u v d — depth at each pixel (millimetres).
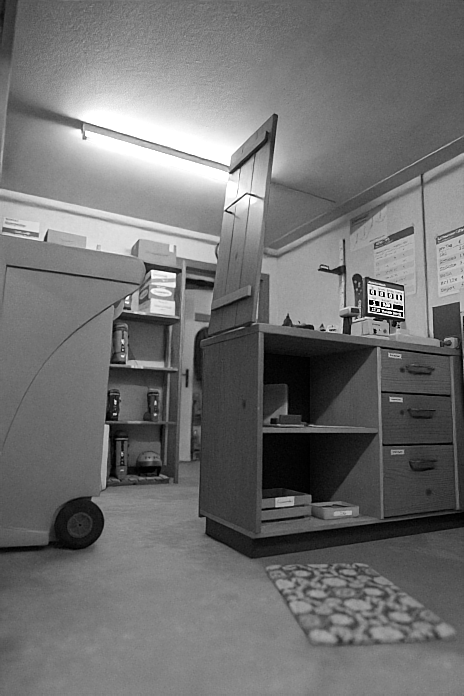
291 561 1840
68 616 1295
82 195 3882
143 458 3830
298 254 4714
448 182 3215
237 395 2039
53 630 1209
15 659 1061
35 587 1502
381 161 3263
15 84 2564
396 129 2895
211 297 6108
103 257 2116
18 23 2153
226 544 2049
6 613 1302
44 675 1000
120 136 3008
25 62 2399
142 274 2172
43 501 1932
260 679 1007
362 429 2148
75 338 2060
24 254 1996
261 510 1839
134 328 4191
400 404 2276
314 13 2069
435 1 1990
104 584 1546
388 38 2196
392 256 3605
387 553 1974
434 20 2087
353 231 4021
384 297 2692
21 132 3011
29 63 2405
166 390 4234
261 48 2277
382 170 3382
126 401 4080
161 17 2108
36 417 1963
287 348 2377
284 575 1626
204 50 2298
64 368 2028
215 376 2244
